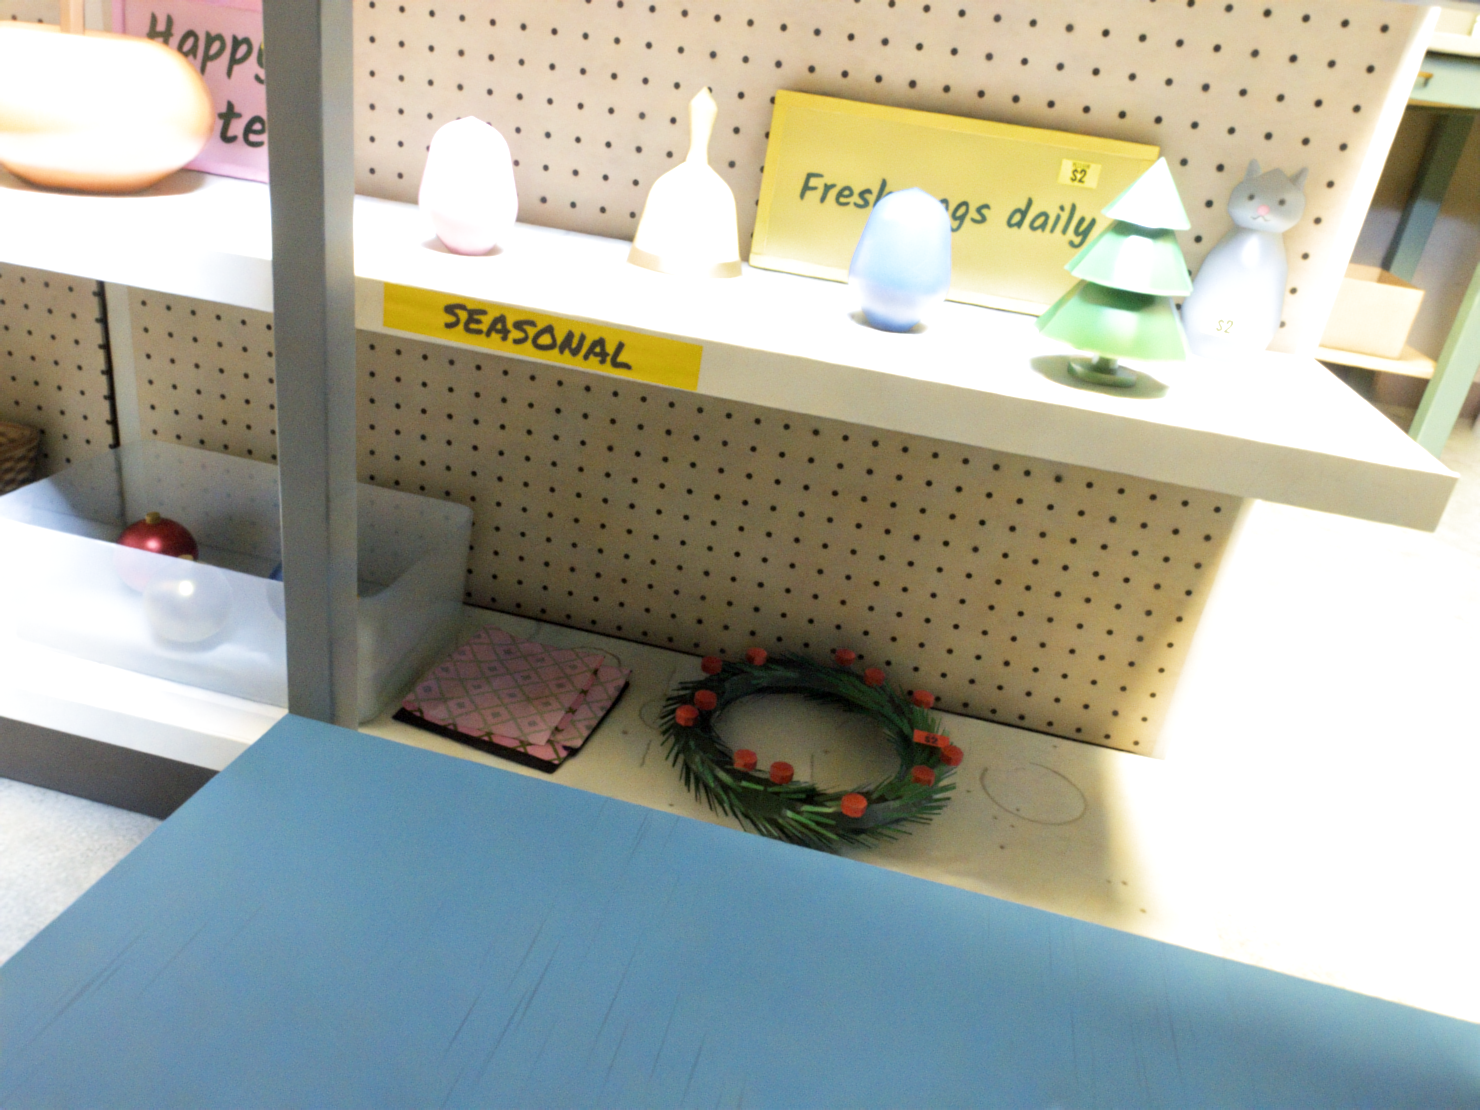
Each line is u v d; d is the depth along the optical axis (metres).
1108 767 0.956
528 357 0.663
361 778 0.660
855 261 0.705
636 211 0.891
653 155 0.871
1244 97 0.772
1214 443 0.600
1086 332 0.634
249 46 0.888
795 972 0.566
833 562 0.974
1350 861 1.096
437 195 0.729
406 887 0.584
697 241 0.735
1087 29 0.776
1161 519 0.899
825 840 0.812
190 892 0.561
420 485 1.031
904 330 0.722
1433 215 2.741
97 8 0.927
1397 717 1.382
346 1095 0.470
